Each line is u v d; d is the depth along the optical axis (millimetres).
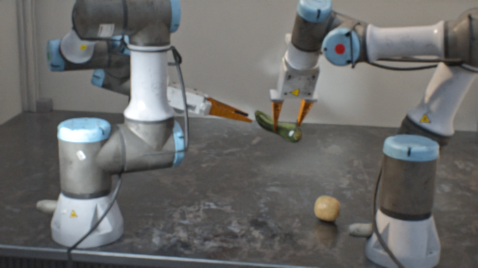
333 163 1745
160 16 1236
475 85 2025
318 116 2097
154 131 1279
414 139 1220
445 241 1320
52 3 2098
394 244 1203
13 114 2088
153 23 1235
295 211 1443
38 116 2102
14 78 2082
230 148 1843
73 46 1319
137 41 1245
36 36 2126
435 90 1269
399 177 1186
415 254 1197
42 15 2110
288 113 2105
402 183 1186
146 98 1274
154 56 1256
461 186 1609
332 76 2063
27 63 2121
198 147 1845
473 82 2023
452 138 1983
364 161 1766
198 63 2096
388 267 1210
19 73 2115
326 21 1309
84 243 1256
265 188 1566
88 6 1182
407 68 1371
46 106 2141
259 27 2050
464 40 1136
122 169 1280
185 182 1591
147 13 1225
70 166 1243
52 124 2022
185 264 1212
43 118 2082
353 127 2069
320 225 1378
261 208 1454
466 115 2049
